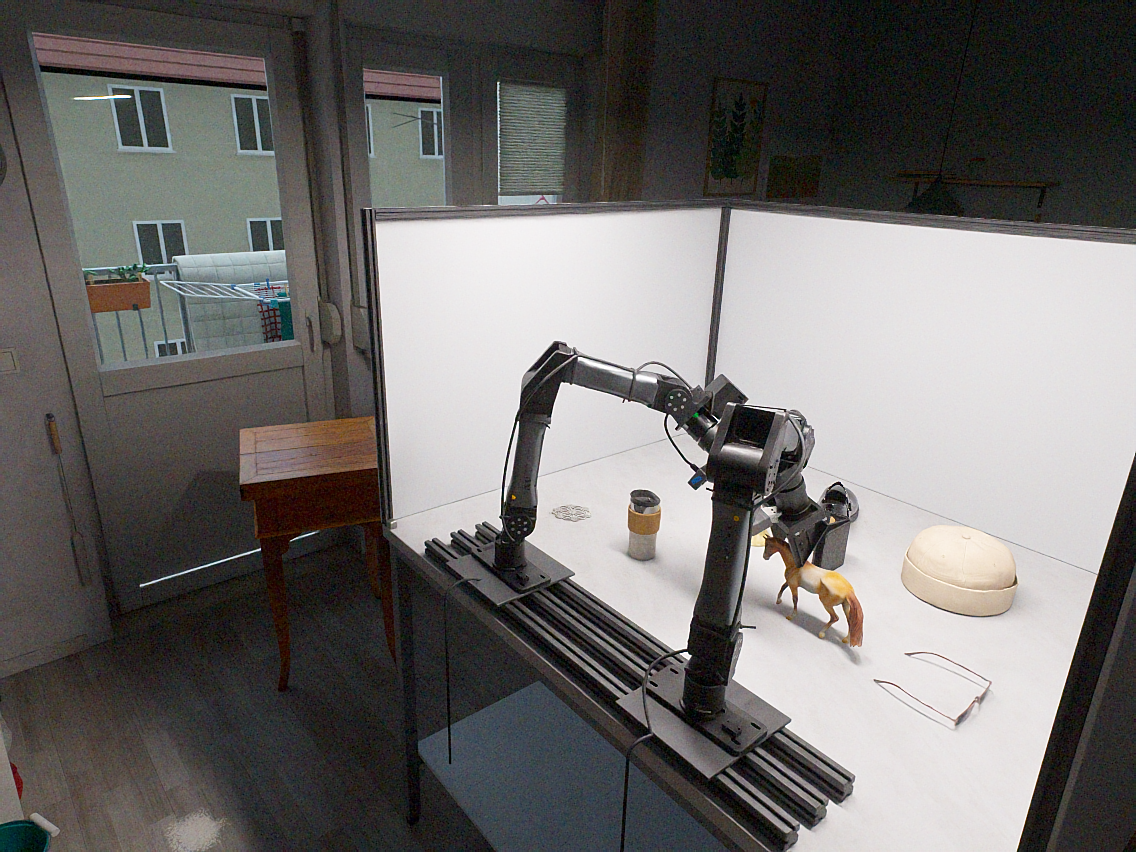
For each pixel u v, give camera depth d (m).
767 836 0.976
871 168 4.605
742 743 1.069
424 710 2.436
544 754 1.971
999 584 1.450
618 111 3.341
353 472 2.334
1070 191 3.875
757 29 4.062
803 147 4.603
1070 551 1.662
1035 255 1.601
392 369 1.651
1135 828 1.007
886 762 1.108
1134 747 0.809
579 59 3.548
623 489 1.960
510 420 1.903
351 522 2.395
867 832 0.994
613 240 1.950
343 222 2.870
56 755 2.240
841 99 4.661
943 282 1.754
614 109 3.299
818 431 2.092
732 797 1.013
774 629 1.403
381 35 2.922
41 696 2.468
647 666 1.244
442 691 2.522
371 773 2.192
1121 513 0.587
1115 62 3.646
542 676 1.336
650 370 2.181
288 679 2.561
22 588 2.519
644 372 1.391
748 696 1.175
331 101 2.721
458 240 1.664
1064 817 0.669
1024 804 1.048
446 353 1.727
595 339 2.009
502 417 1.884
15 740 2.293
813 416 2.095
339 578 3.154
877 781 1.074
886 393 1.915
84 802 2.087
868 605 1.489
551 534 1.721
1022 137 3.984
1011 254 1.635
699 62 3.851
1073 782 0.656
